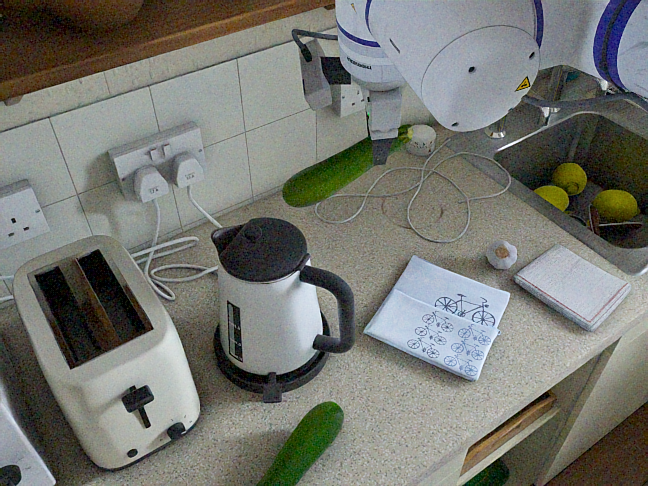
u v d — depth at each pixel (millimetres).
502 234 1144
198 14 742
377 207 1201
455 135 1367
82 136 925
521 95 528
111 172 990
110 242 862
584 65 546
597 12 509
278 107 1110
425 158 1314
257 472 819
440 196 1223
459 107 506
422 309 998
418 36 507
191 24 722
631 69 491
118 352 728
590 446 1650
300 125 1167
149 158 985
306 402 893
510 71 497
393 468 821
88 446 772
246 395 902
